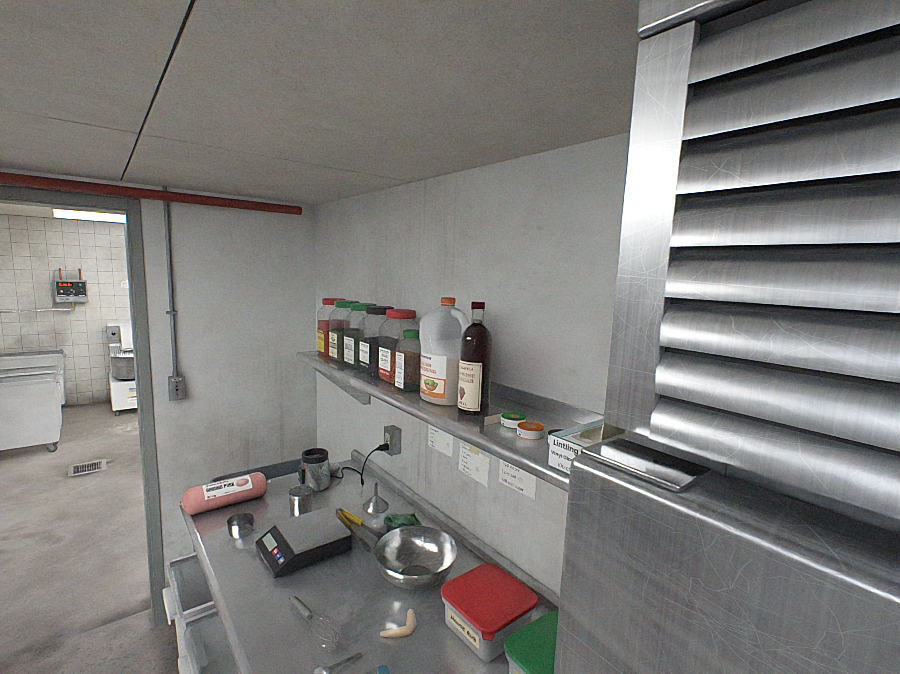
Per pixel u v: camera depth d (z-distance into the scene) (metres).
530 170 1.268
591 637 0.210
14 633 2.211
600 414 1.130
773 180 0.168
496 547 1.485
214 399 2.303
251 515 1.617
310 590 1.315
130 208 1.976
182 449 2.246
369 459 2.132
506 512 1.436
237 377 2.355
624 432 0.949
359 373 1.637
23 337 5.277
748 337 0.178
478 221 1.450
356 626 1.190
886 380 0.147
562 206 1.191
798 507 0.171
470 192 1.471
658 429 0.209
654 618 0.184
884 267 0.147
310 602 1.269
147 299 2.068
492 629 1.064
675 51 0.192
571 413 1.197
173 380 2.138
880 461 0.153
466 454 1.575
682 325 0.197
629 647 0.194
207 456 2.321
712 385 0.189
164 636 2.226
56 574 2.632
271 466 2.418
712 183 0.184
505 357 1.394
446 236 1.584
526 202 1.287
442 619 1.224
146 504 2.181
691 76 0.188
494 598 1.168
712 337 0.188
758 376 0.179
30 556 2.781
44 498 3.451
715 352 0.188
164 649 2.152
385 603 1.275
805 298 0.163
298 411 2.584
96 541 2.951
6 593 2.470
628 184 0.213
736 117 0.176
